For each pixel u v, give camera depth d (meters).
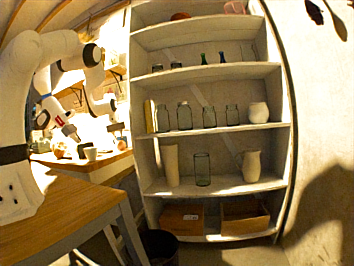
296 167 0.640
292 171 0.684
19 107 0.165
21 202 0.131
